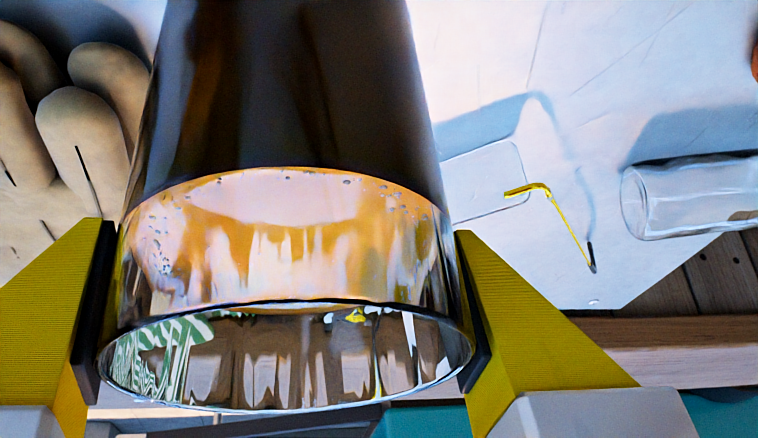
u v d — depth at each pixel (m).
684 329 0.544
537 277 0.415
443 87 0.239
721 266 0.615
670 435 0.099
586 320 0.531
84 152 0.204
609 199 0.328
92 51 0.193
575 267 0.405
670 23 0.217
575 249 0.380
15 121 0.194
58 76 0.202
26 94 0.203
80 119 0.192
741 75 0.245
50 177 0.222
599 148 0.284
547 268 0.403
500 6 0.206
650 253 0.394
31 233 0.250
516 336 0.112
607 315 0.559
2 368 0.089
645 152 0.290
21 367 0.090
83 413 0.104
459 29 0.213
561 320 0.117
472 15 0.208
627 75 0.241
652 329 0.539
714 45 0.229
